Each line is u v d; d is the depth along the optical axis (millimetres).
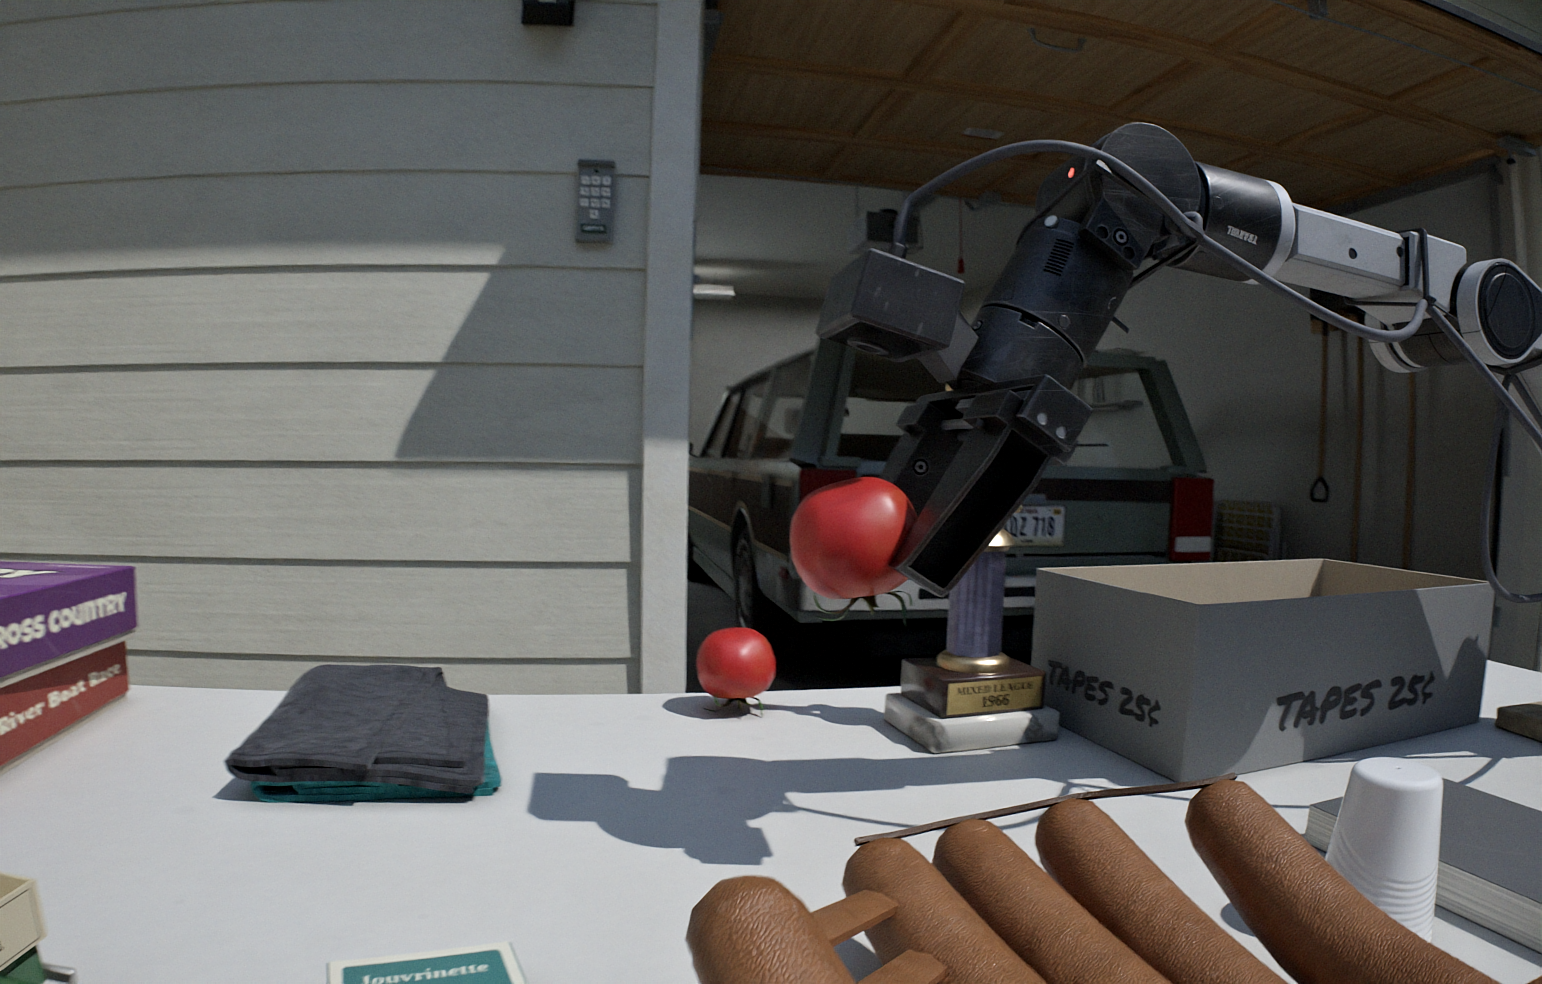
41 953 271
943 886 299
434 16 1689
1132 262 390
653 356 1793
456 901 365
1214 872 303
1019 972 254
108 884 334
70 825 385
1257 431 4615
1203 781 323
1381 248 429
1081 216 412
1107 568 705
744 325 9071
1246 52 2081
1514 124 2184
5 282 1550
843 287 402
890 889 300
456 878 387
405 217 1706
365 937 326
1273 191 414
